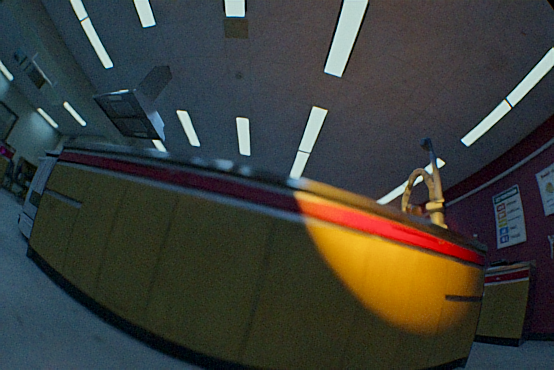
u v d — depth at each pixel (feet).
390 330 2.259
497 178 4.700
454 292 2.347
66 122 12.252
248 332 2.306
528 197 2.508
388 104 6.275
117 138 12.521
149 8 3.788
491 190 5.245
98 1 2.531
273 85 7.420
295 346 2.252
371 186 12.714
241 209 2.737
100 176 2.892
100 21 3.664
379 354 2.161
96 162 2.977
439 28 2.084
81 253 2.516
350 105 7.196
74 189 2.832
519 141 2.664
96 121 10.140
